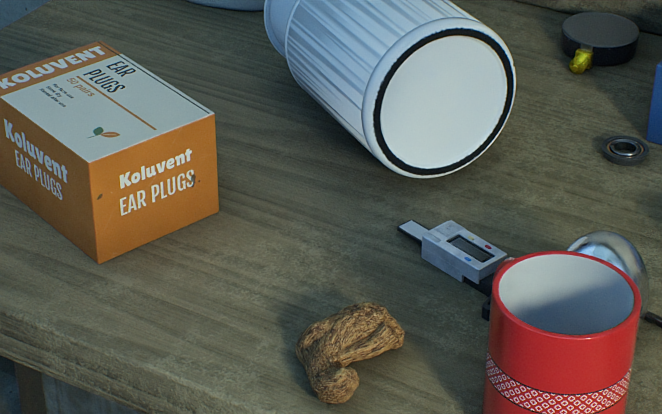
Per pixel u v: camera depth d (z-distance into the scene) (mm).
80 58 1058
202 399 885
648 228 1025
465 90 1035
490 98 1048
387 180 1074
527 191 1063
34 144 995
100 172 950
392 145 1030
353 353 877
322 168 1088
